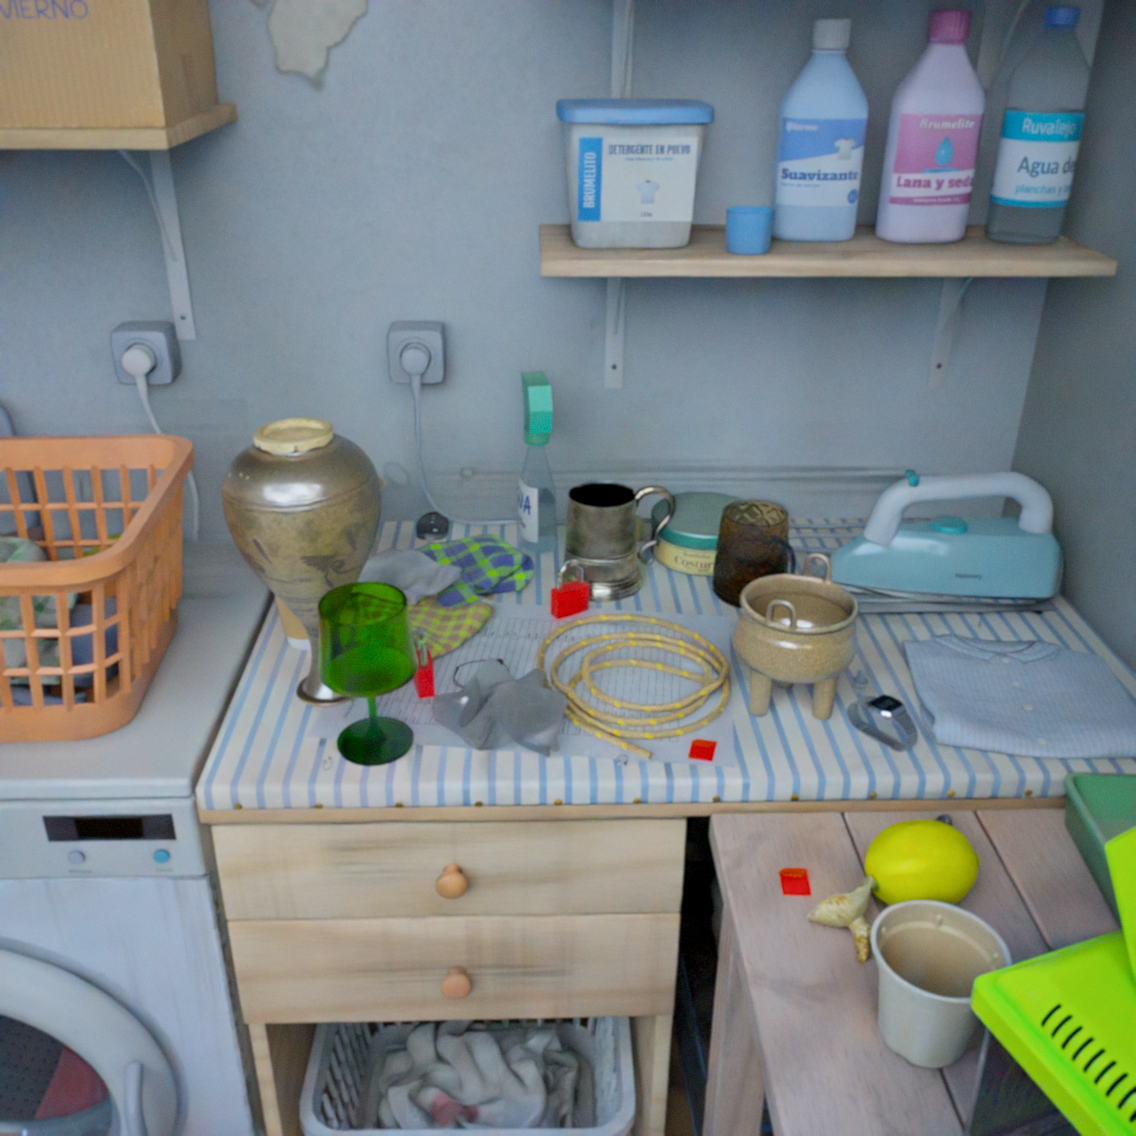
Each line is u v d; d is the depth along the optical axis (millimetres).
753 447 1582
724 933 1094
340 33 1329
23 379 1506
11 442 1324
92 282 1451
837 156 1288
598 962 1200
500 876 1142
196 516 1592
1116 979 635
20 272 1443
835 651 1091
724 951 1095
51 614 1249
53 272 1444
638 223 1280
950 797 1084
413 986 1207
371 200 1417
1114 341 1324
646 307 1488
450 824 1110
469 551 1459
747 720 1155
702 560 1427
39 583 1035
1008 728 1119
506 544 1481
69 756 1143
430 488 1595
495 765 1085
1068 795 1023
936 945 837
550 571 1450
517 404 1543
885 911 822
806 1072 801
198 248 1436
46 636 1085
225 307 1471
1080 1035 605
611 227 1281
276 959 1183
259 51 1336
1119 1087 579
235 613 1408
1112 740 1091
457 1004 1221
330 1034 1509
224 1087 1310
